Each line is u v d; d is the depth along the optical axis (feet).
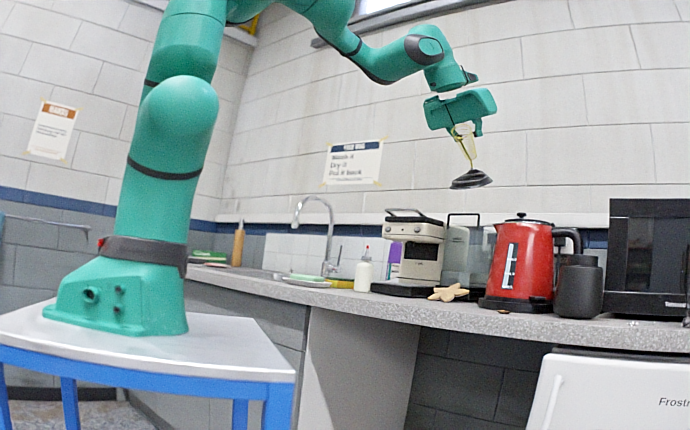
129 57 6.382
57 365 1.183
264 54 8.102
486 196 4.645
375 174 5.715
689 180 3.148
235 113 8.196
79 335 1.385
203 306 4.580
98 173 6.183
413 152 5.381
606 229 3.701
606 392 1.837
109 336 1.486
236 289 4.000
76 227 5.701
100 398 5.974
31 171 5.281
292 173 6.809
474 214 3.624
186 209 1.883
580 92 4.029
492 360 4.241
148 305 1.661
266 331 3.829
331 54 6.749
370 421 4.237
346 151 6.126
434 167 5.149
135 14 6.312
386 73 3.015
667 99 3.338
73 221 5.873
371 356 4.214
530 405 3.832
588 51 3.975
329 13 2.439
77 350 1.213
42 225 5.461
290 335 3.620
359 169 5.911
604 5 3.821
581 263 2.345
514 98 4.563
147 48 6.628
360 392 4.098
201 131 1.697
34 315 1.505
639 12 3.515
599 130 3.856
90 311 1.613
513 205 4.417
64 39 5.384
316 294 3.322
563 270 2.413
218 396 1.361
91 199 6.109
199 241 7.691
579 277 2.298
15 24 4.612
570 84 4.113
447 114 3.204
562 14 4.202
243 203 7.537
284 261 6.538
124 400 6.282
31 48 4.956
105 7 5.831
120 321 1.633
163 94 1.575
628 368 1.792
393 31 5.946
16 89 4.901
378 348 4.296
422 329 4.875
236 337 1.933
